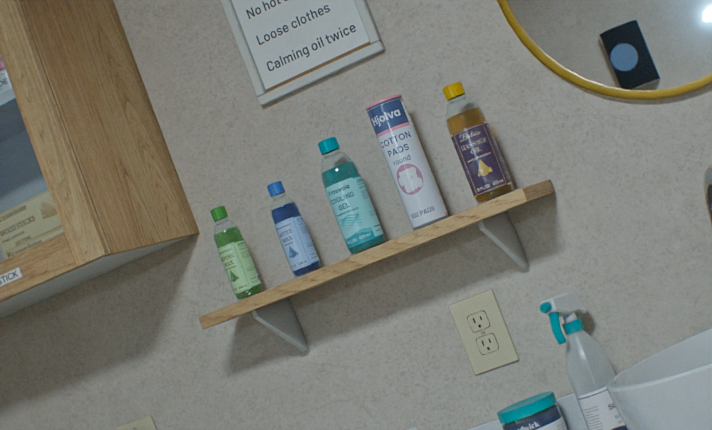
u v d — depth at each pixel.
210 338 2.682
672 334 2.351
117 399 2.776
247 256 2.543
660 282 2.350
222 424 2.691
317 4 2.525
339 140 2.542
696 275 2.326
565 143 2.388
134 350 2.749
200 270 2.675
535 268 2.429
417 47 2.469
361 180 2.453
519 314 2.448
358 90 2.518
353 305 2.564
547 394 2.357
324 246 2.574
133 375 2.756
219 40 2.611
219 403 2.689
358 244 2.431
